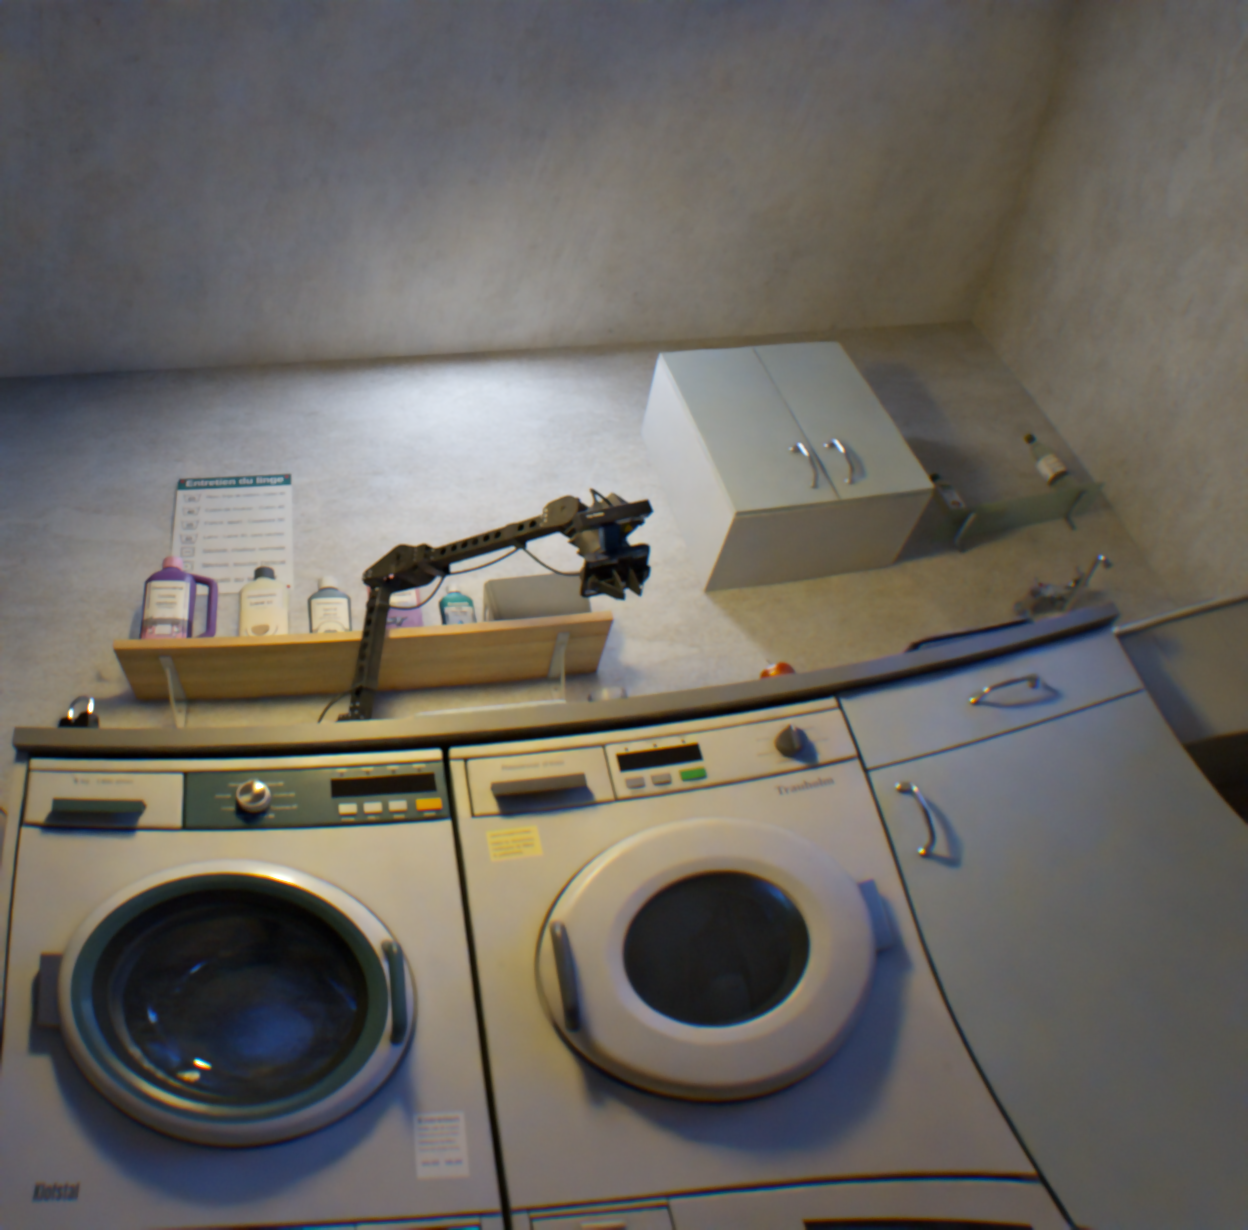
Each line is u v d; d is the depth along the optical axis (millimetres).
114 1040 929
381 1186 793
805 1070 838
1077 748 1187
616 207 2718
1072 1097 827
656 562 2326
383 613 1903
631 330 3024
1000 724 1258
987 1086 841
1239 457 1791
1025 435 2592
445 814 1242
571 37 2372
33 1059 915
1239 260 1777
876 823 1151
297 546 2423
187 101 2440
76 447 2746
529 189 2667
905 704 1324
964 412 2699
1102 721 1217
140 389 2952
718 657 2078
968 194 2729
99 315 2878
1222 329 1852
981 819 1124
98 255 2736
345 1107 855
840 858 1115
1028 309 2734
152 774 1305
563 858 1174
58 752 1345
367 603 1923
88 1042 911
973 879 1045
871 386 2826
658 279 2895
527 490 2552
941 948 968
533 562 2350
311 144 2543
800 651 2067
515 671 2036
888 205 2748
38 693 2063
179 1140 837
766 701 1362
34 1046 931
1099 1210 774
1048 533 2266
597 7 2320
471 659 1989
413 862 1184
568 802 1244
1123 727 1198
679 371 2438
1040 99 2501
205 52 2354
